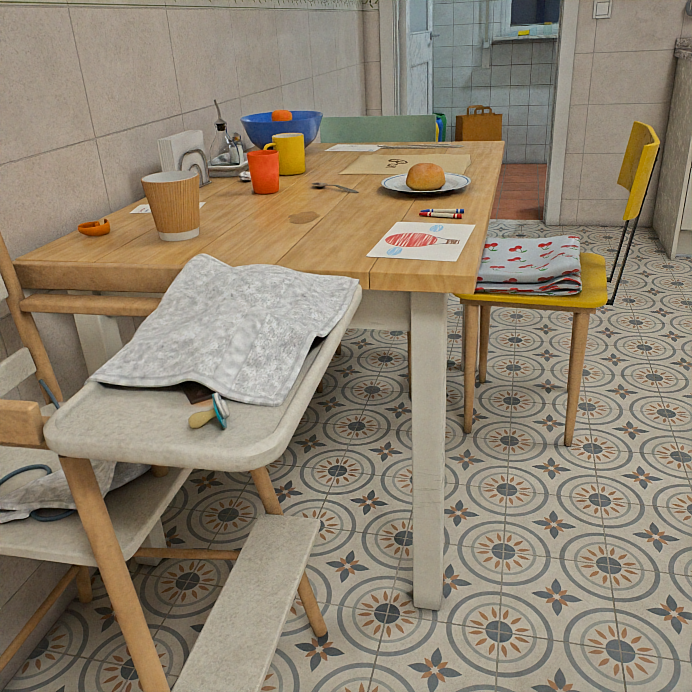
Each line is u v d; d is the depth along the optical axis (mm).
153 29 1601
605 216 3712
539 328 2559
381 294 1102
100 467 875
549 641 1281
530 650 1265
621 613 1333
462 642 1290
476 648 1276
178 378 679
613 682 1197
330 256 1091
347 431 1979
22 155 1209
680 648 1253
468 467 1790
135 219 1375
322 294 874
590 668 1224
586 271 1819
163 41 1648
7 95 1165
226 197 1516
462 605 1371
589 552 1487
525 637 1292
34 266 1019
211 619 942
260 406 662
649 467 1751
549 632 1300
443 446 1208
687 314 2608
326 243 1157
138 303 970
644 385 2134
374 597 1401
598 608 1347
